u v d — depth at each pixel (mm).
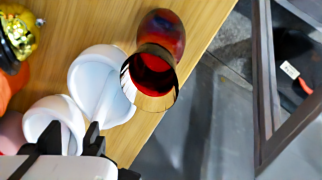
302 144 564
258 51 849
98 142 278
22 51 428
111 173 208
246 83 1512
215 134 1274
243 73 1486
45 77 521
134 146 564
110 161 221
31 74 524
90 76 472
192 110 1268
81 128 507
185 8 405
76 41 469
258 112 730
